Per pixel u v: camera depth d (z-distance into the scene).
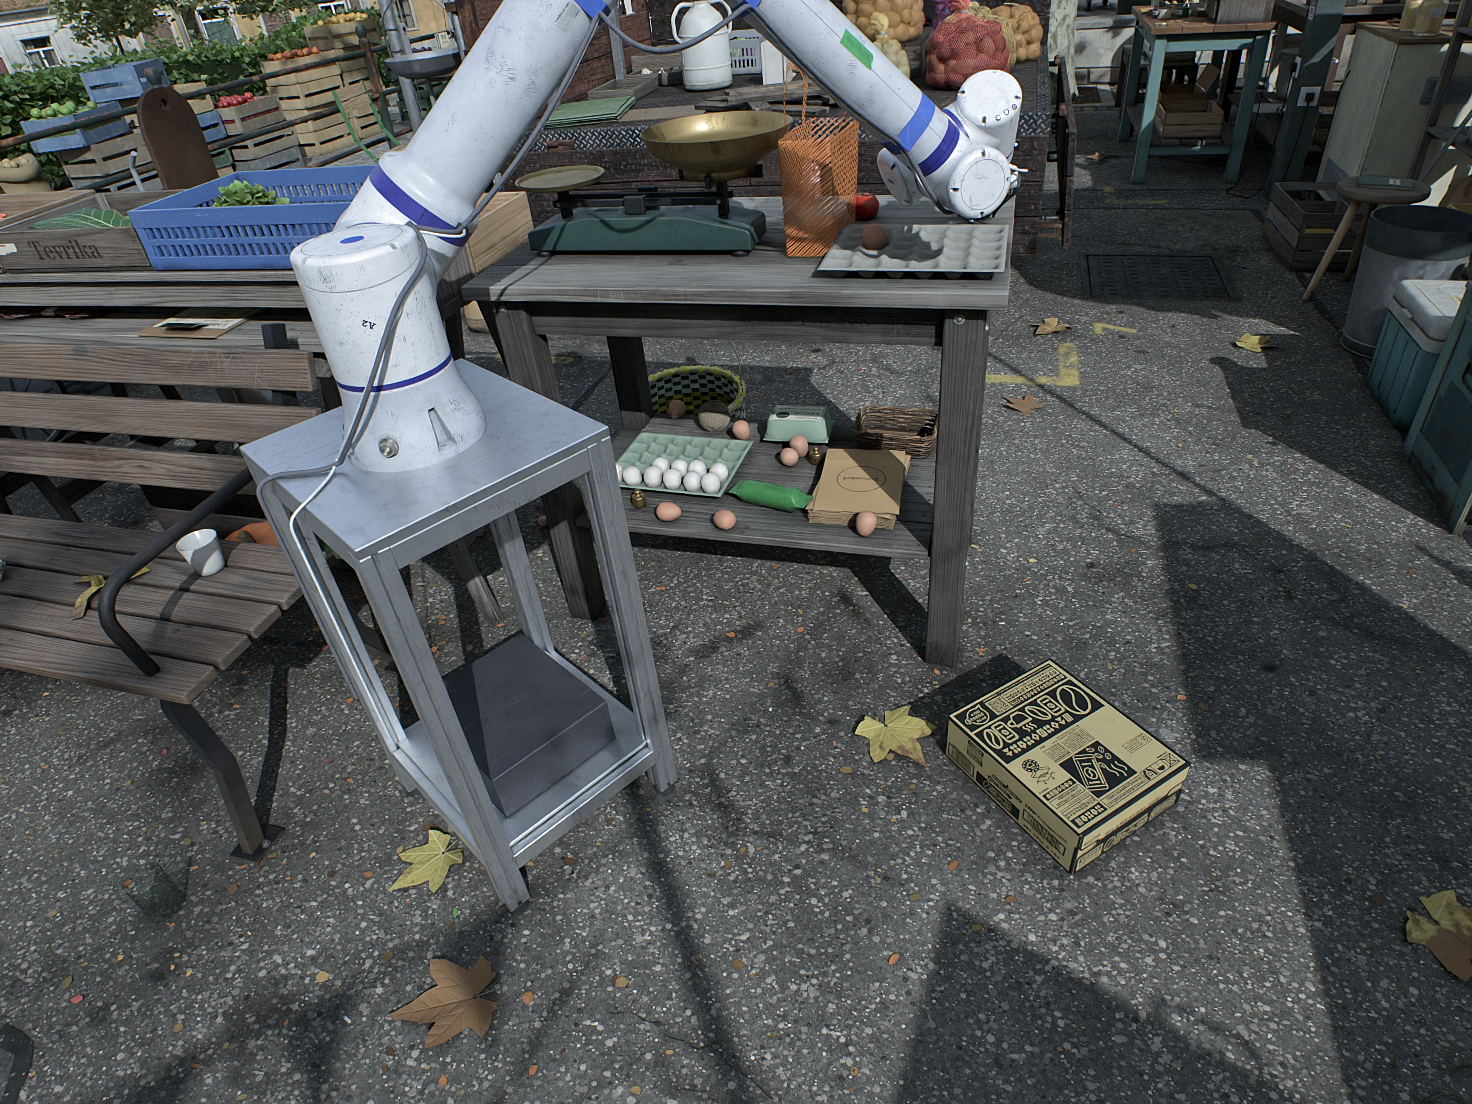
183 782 1.809
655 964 1.402
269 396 3.092
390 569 1.066
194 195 1.758
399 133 5.892
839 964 1.376
